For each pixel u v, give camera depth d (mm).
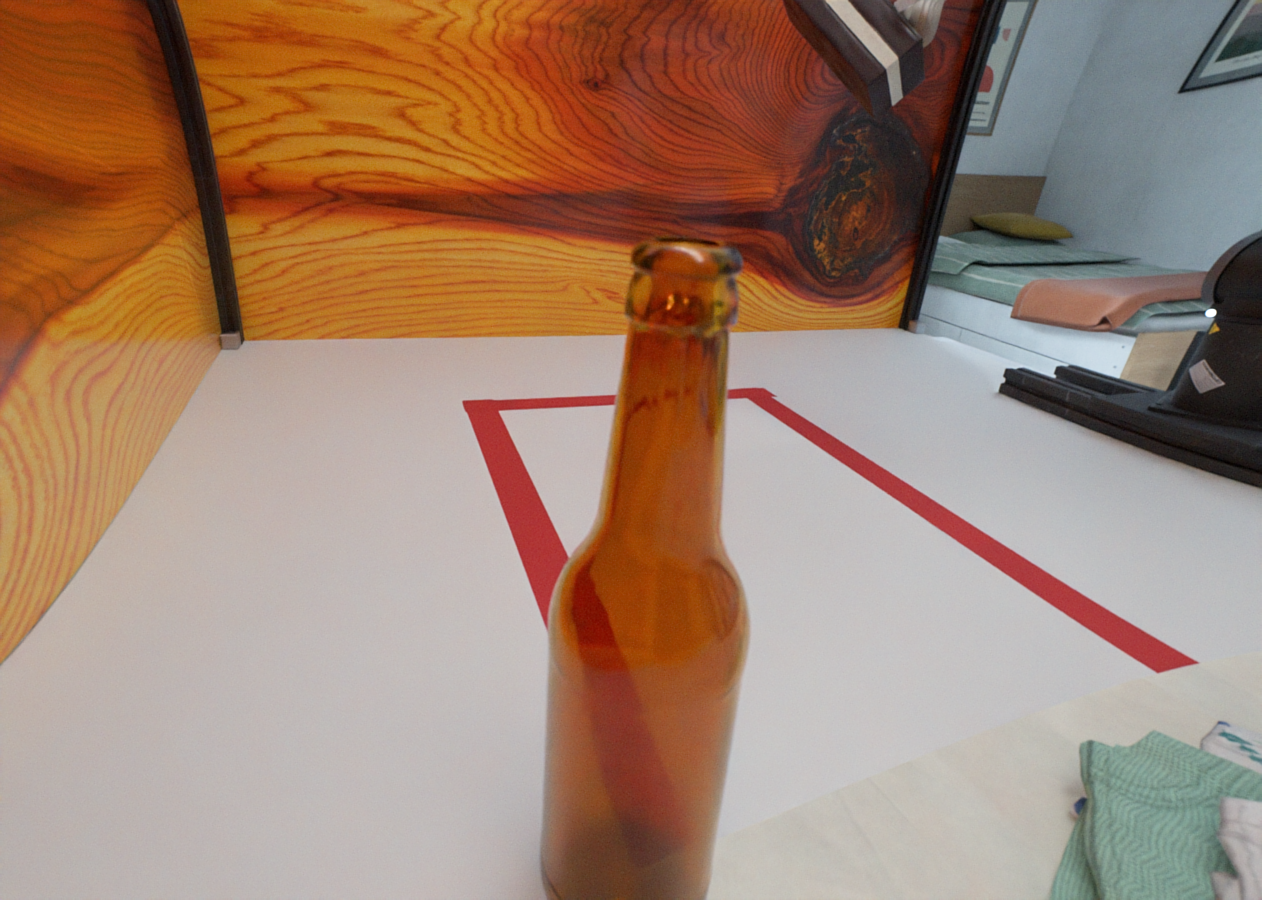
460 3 766
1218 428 646
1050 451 671
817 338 1030
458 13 769
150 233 578
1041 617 421
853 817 284
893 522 519
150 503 475
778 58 896
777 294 1033
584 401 717
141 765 289
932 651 385
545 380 772
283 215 793
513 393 726
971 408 775
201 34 713
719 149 919
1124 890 260
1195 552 510
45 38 467
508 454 585
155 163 615
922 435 689
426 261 860
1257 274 636
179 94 709
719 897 251
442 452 580
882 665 371
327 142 778
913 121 990
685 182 922
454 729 312
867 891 257
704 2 842
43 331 391
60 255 421
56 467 389
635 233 928
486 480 538
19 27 443
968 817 289
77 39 510
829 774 304
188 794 277
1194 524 550
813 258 1028
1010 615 421
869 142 982
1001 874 270
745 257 993
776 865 263
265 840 261
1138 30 4254
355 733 307
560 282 923
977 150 4510
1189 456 657
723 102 896
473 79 798
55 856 261
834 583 439
